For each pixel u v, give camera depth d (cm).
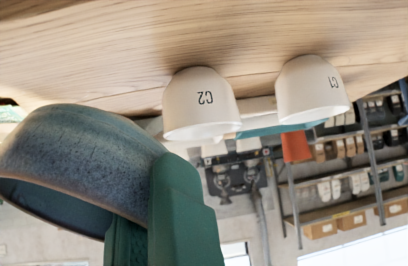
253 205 255.3
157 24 15.5
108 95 27.1
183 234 8.3
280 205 254.1
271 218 254.3
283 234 252.0
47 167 9.1
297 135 74.8
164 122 23.2
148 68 22.2
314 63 22.5
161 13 14.4
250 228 252.6
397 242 258.1
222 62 23.6
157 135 53.7
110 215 19.6
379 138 247.0
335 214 210.1
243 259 255.0
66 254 244.8
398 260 255.0
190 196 10.7
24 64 16.5
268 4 14.9
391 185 260.5
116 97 28.3
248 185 227.6
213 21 16.2
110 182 10.0
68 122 10.6
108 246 10.3
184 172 11.6
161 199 9.3
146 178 11.3
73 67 18.9
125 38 16.5
